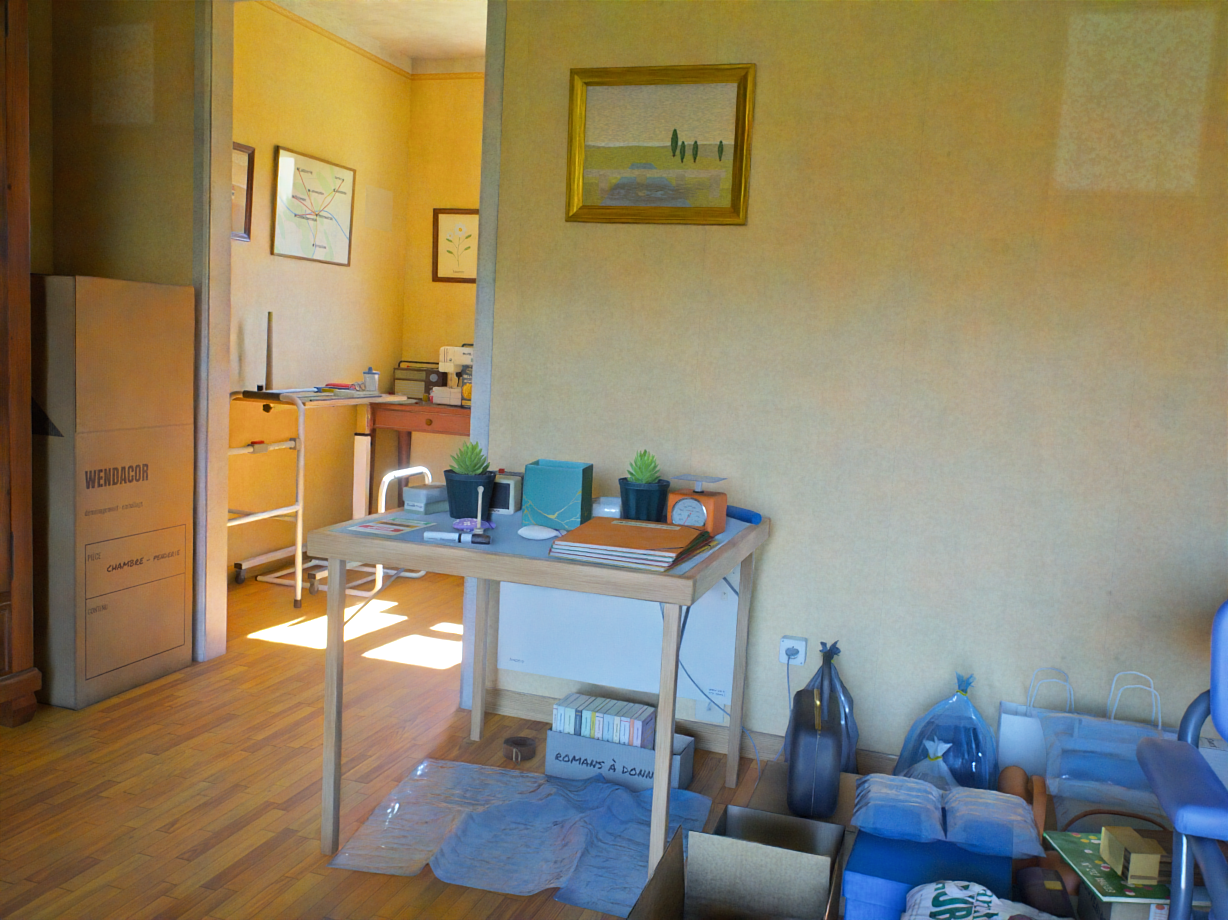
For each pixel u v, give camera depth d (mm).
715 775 2751
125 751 2696
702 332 2819
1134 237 2474
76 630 2920
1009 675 2653
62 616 2925
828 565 2771
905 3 2585
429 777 2640
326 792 2210
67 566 2903
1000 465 2614
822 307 2714
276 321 4632
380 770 2666
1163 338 2475
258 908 2008
